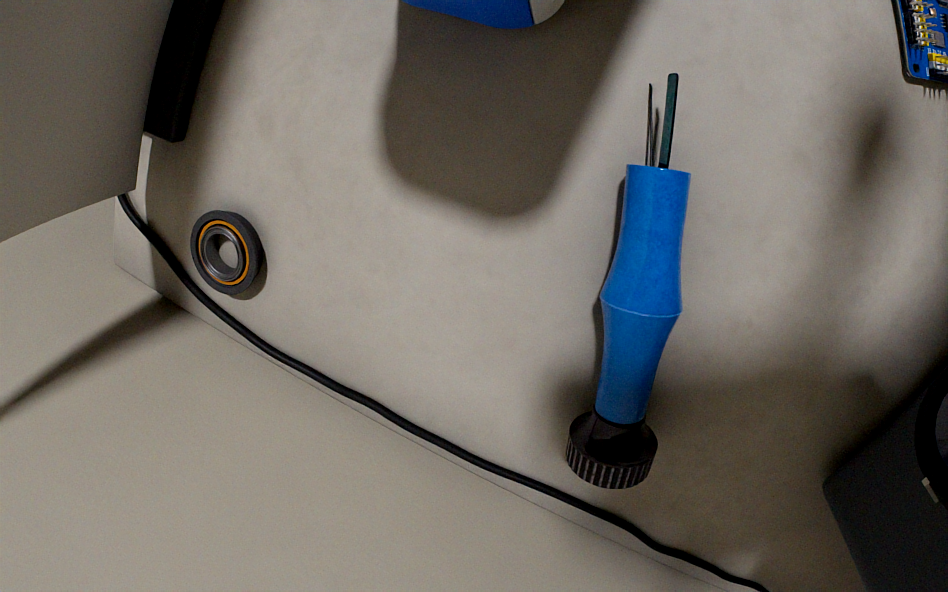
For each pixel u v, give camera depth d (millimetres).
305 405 167
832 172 84
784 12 62
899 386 114
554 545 179
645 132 95
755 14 66
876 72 61
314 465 150
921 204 77
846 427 130
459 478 182
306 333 157
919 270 89
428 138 108
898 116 66
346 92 102
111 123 91
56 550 78
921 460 69
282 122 110
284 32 91
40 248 136
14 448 85
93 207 175
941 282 87
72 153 82
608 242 116
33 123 61
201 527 111
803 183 89
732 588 205
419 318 144
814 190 89
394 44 92
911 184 75
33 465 87
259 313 156
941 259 83
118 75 80
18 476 81
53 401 104
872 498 110
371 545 139
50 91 60
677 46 78
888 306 100
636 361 112
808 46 66
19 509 76
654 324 103
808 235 97
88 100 76
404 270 134
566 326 135
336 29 90
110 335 135
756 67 75
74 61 61
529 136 103
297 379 175
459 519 166
